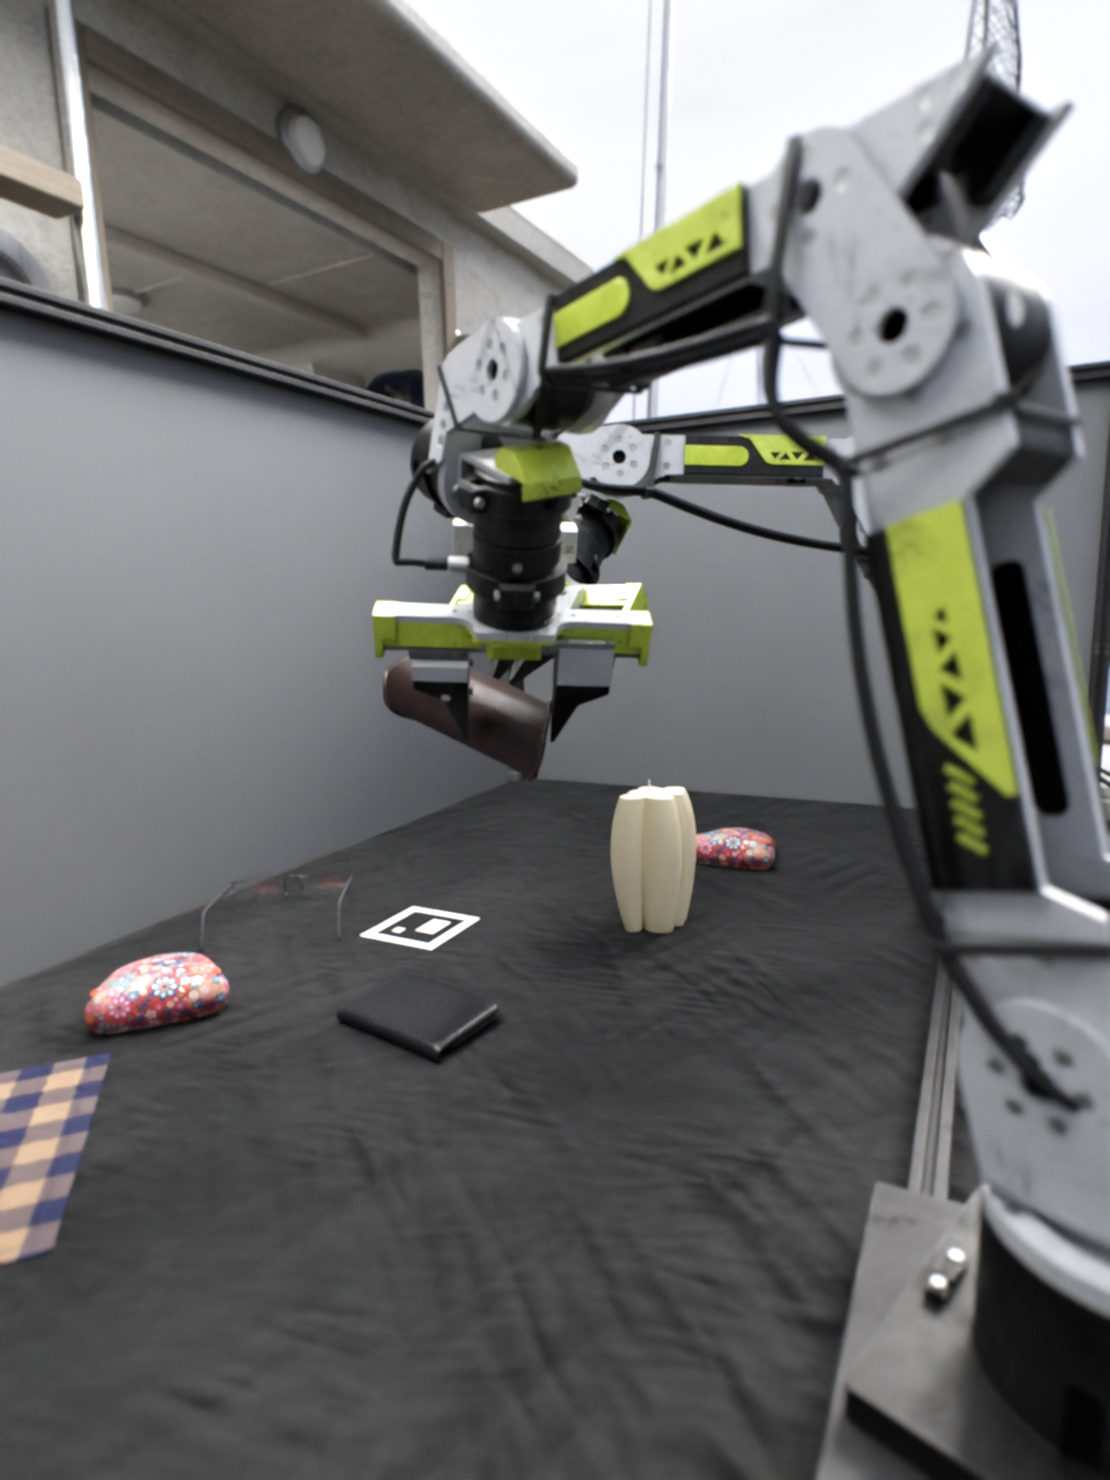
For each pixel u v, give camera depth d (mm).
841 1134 513
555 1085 573
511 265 2187
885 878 964
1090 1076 270
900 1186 467
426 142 1644
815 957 762
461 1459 326
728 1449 327
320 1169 495
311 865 1070
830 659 1283
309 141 1511
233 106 1407
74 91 1033
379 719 1196
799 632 1297
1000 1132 296
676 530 1356
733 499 1308
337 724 1118
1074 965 274
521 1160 498
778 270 313
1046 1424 283
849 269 300
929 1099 512
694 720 1395
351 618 1132
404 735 1249
